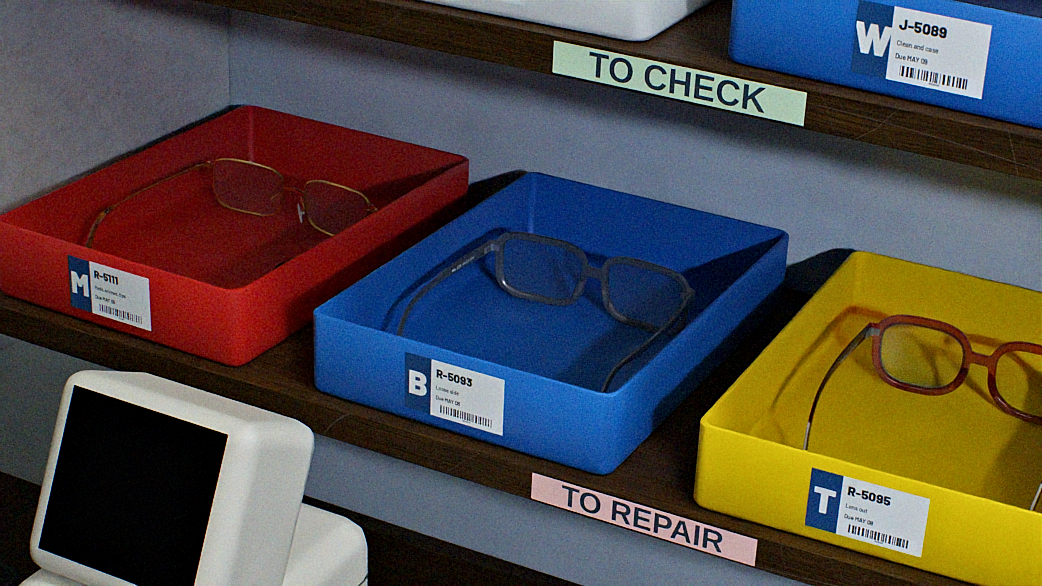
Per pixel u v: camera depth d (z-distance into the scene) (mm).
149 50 1275
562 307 1176
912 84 840
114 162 1270
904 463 1025
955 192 1164
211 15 1331
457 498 1429
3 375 1599
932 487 913
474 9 924
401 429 1030
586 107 1254
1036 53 809
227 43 1357
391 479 1450
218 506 890
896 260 1165
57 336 1120
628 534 1372
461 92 1292
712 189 1236
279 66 1350
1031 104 819
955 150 833
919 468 1022
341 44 1319
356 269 1170
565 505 1000
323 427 1054
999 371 1136
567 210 1256
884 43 838
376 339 1026
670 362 1040
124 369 1106
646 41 900
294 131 1331
